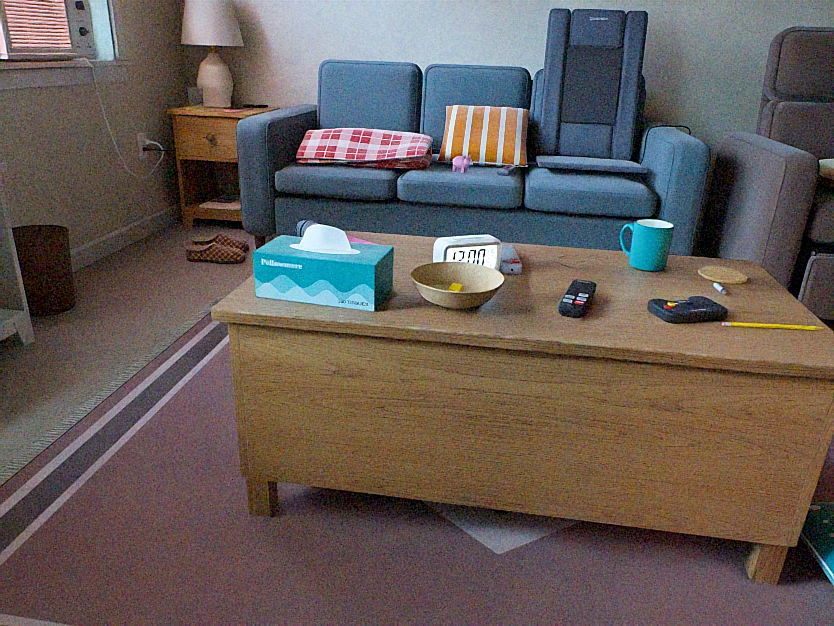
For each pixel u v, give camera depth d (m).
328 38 3.225
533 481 1.160
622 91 2.811
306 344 1.125
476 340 1.052
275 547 1.225
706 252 2.795
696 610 1.120
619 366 1.053
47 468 1.424
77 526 1.259
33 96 2.343
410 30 3.154
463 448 1.156
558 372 1.073
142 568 1.165
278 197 2.702
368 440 1.181
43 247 2.118
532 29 3.071
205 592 1.119
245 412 1.199
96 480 1.391
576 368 1.065
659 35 3.000
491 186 2.493
